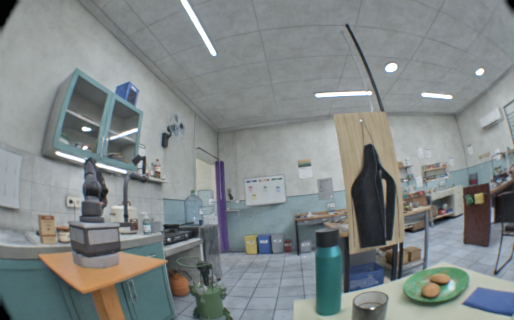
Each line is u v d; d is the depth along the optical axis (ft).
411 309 0.900
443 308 0.664
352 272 5.194
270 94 11.237
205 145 13.341
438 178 11.639
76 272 1.183
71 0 1.805
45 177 2.457
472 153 10.462
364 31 5.969
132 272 1.722
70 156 2.910
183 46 6.555
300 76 9.533
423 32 4.944
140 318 2.932
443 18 3.563
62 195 2.993
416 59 6.925
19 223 1.348
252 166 14.974
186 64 7.719
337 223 6.398
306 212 13.455
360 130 4.924
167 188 8.383
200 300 4.143
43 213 2.234
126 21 4.324
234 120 14.451
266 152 15.001
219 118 13.848
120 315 1.659
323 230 1.511
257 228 14.052
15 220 1.231
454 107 11.266
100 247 1.705
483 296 0.391
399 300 1.116
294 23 5.960
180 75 8.422
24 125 1.689
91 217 1.762
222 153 15.567
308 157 14.418
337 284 1.318
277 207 14.113
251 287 7.112
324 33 6.413
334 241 1.406
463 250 4.473
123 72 5.489
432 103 11.350
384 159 4.668
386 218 4.370
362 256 5.883
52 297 1.035
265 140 15.190
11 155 1.285
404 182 12.750
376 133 4.830
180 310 4.795
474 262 3.091
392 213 4.350
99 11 3.225
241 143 15.461
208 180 15.343
